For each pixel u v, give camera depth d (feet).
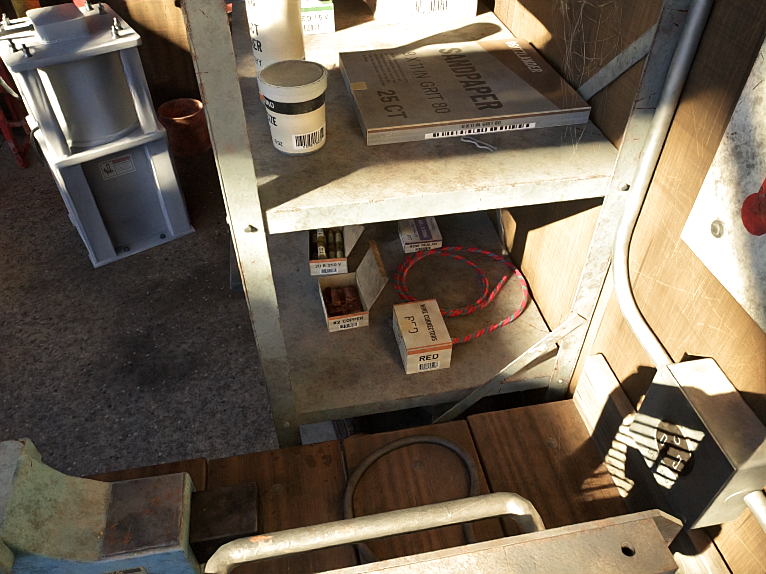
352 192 2.129
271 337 2.453
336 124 2.494
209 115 1.771
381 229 3.897
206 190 9.448
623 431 2.450
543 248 3.225
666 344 2.217
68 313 7.466
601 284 2.609
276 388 2.679
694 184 1.951
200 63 1.665
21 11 9.169
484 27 3.299
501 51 2.872
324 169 2.240
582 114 2.467
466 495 2.549
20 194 9.371
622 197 2.288
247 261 2.165
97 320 7.378
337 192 2.129
